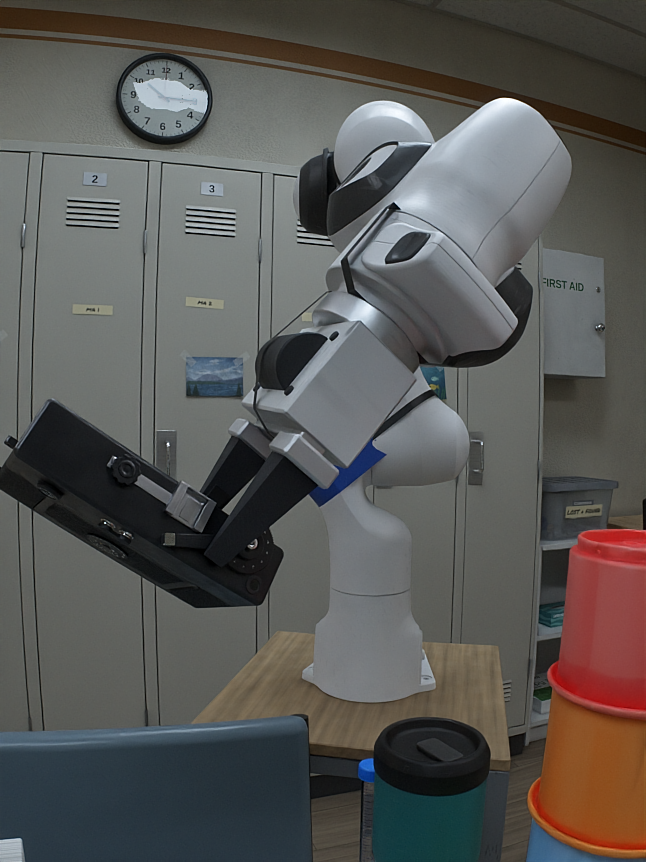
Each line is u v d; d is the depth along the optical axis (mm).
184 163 1686
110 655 1651
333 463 360
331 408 342
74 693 1620
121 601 1659
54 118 1916
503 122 382
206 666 1737
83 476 314
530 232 388
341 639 864
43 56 1894
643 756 256
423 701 840
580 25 2364
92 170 1608
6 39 1851
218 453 1738
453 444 843
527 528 2073
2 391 1552
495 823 680
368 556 849
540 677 2465
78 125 1942
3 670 1559
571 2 2213
